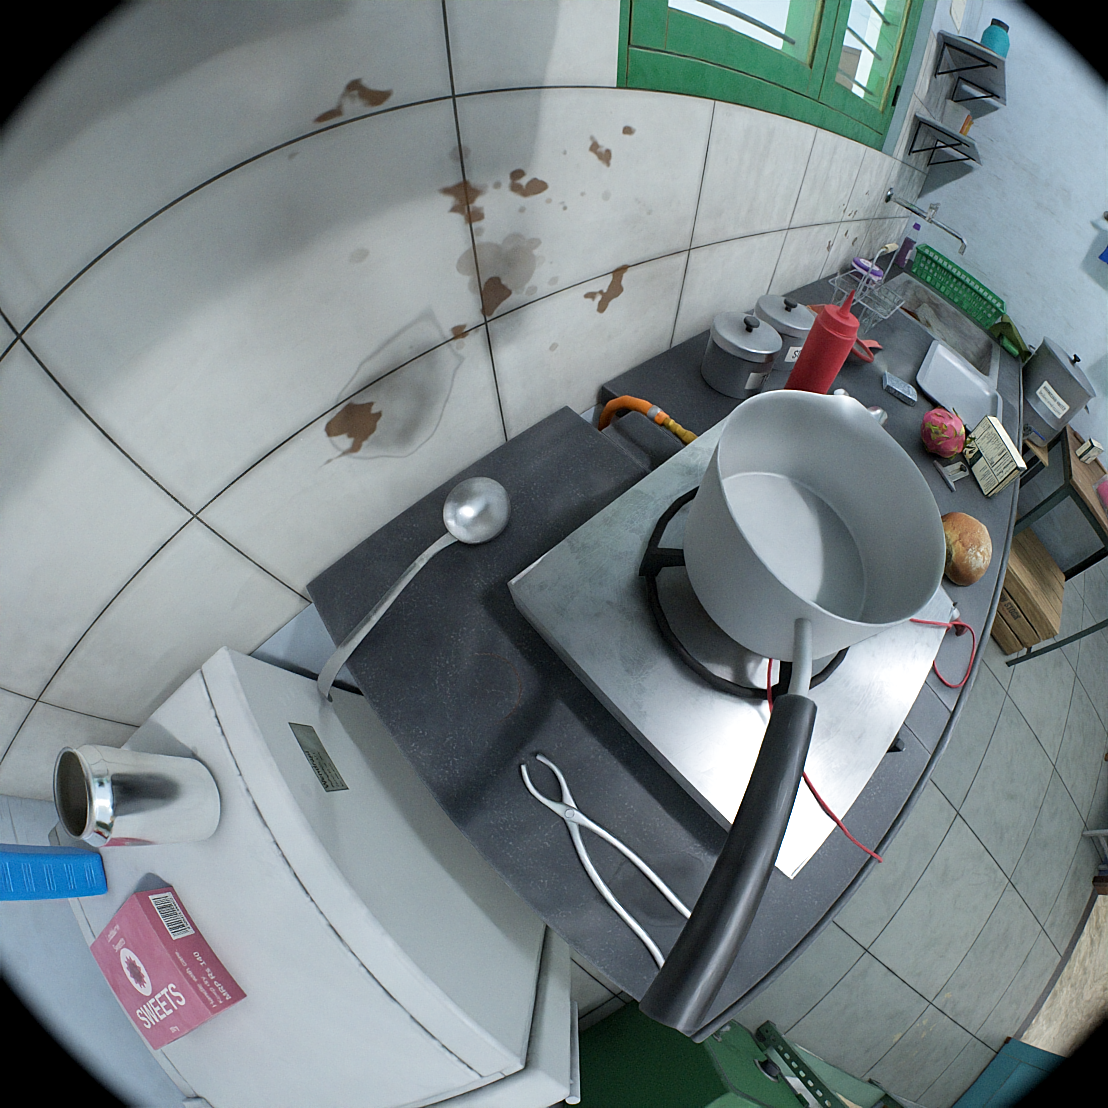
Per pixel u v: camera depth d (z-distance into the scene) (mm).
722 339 448
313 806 225
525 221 269
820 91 293
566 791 298
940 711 316
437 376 339
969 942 580
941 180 654
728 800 234
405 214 206
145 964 85
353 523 391
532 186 243
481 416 418
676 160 291
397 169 175
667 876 270
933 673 337
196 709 229
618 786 308
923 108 370
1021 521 850
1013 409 580
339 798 265
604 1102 335
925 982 548
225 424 220
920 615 289
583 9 120
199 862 172
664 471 353
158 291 125
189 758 199
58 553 145
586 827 286
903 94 332
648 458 458
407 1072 112
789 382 449
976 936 583
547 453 461
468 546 408
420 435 376
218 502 253
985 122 353
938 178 657
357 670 349
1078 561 899
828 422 241
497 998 183
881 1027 492
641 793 304
